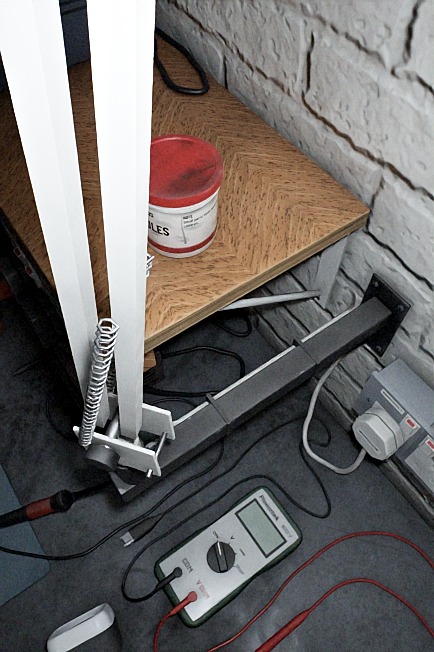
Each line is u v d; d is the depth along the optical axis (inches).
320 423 28.41
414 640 22.85
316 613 23.43
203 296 15.66
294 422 28.44
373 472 26.95
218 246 16.74
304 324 26.83
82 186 18.23
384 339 20.79
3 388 29.50
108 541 25.09
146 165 5.40
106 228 6.01
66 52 21.12
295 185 18.28
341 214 17.53
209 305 15.67
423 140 14.71
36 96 4.69
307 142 19.15
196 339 31.30
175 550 23.33
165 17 23.09
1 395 29.26
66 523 25.53
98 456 12.22
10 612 23.40
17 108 4.89
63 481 26.65
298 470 27.00
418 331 19.30
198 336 31.41
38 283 18.36
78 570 24.38
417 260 17.42
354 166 17.68
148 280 15.98
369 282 19.76
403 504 26.07
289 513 25.83
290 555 24.77
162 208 14.48
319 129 18.23
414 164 15.44
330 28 15.49
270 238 16.93
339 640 22.86
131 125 4.63
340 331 18.93
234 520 24.00
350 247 20.19
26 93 4.70
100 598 23.74
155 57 22.19
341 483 26.64
